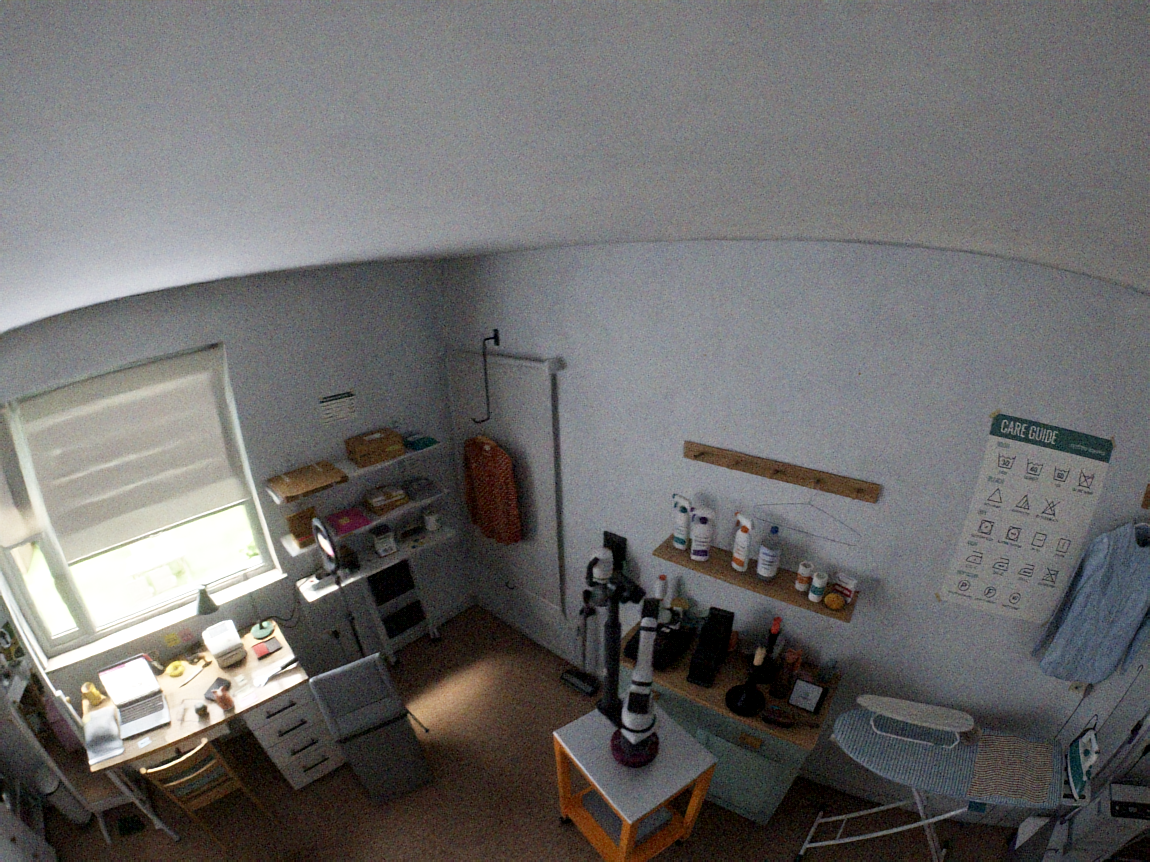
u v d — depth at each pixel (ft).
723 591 6.219
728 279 5.146
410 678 8.532
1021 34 0.264
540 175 1.711
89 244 1.220
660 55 0.671
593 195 2.220
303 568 7.445
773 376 5.082
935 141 0.849
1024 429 3.258
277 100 0.676
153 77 0.403
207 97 0.557
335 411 7.588
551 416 7.483
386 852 4.768
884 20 0.410
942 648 4.155
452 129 1.061
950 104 0.609
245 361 6.206
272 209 1.694
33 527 3.554
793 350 4.848
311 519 7.143
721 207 2.533
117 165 0.658
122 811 3.365
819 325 4.580
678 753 4.409
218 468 6.136
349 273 7.317
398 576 8.957
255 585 6.737
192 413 5.708
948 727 3.350
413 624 9.158
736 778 5.083
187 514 5.769
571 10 0.523
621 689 6.124
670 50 0.649
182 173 0.907
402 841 5.018
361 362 7.831
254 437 6.504
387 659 9.009
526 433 7.989
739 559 5.514
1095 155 0.453
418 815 5.538
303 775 5.590
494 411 8.426
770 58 0.632
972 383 3.592
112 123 0.465
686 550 6.104
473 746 7.010
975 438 3.664
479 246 5.606
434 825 5.392
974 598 3.833
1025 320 3.059
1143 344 2.011
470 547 10.509
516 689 8.378
